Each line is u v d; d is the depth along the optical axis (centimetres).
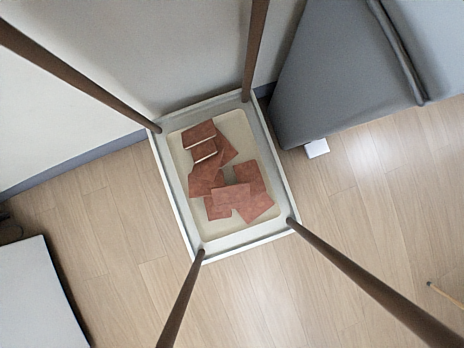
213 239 46.3
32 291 51.8
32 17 16.1
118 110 30.9
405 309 13.1
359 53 19.7
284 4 28.9
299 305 67.8
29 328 45.3
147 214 68.7
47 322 51.8
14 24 15.6
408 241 68.5
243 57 41.2
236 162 48.5
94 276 67.9
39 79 24.7
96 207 68.7
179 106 54.2
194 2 23.6
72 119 39.0
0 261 45.5
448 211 68.9
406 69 14.9
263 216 47.9
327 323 67.6
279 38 38.2
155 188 69.0
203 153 42.0
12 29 11.9
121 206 68.7
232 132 48.7
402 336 67.3
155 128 45.8
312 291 68.0
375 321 67.5
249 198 44.3
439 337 9.7
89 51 24.6
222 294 67.9
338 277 68.1
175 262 68.2
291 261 68.3
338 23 20.7
